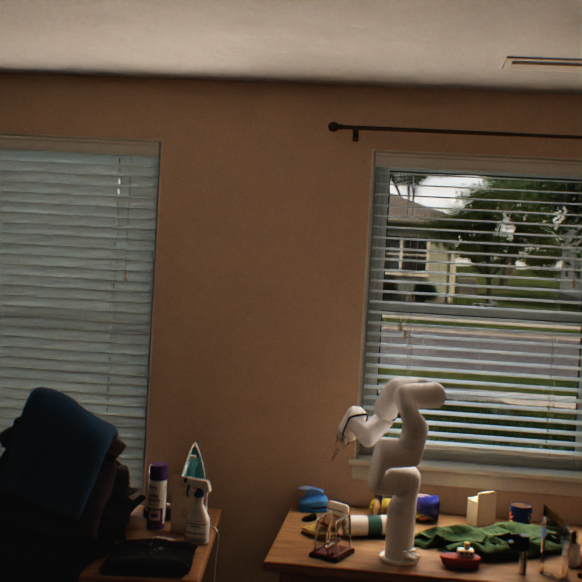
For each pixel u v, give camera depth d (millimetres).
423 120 3567
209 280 3662
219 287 3658
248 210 3641
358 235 3600
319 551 2982
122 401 3750
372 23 2573
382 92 3580
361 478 3605
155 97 3668
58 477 2854
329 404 3625
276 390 3644
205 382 3672
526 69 3050
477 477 3561
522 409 3569
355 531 3176
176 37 2892
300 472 3642
